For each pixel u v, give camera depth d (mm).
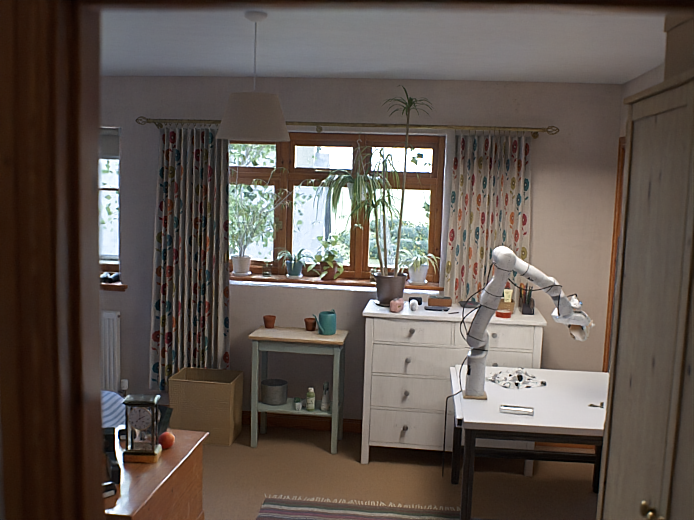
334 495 4113
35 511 938
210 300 5100
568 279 4846
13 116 878
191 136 5003
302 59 4136
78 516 988
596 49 3478
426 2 856
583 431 3244
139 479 3076
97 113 995
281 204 5226
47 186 889
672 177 1697
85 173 947
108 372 5240
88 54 938
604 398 3695
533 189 4812
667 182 1734
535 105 4753
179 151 5026
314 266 5050
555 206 4806
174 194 5013
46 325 907
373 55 3918
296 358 5143
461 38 3344
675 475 1570
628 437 1969
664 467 1626
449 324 4412
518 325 4360
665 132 1765
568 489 4272
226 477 4305
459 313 4509
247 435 5008
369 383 4511
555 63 3954
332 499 4061
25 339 913
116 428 3670
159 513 3111
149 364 5162
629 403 1979
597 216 4778
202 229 5011
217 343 5137
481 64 4096
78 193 937
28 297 906
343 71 4577
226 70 4686
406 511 3931
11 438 923
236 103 2901
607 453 2181
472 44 3486
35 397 917
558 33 3137
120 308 5271
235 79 4985
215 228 5016
